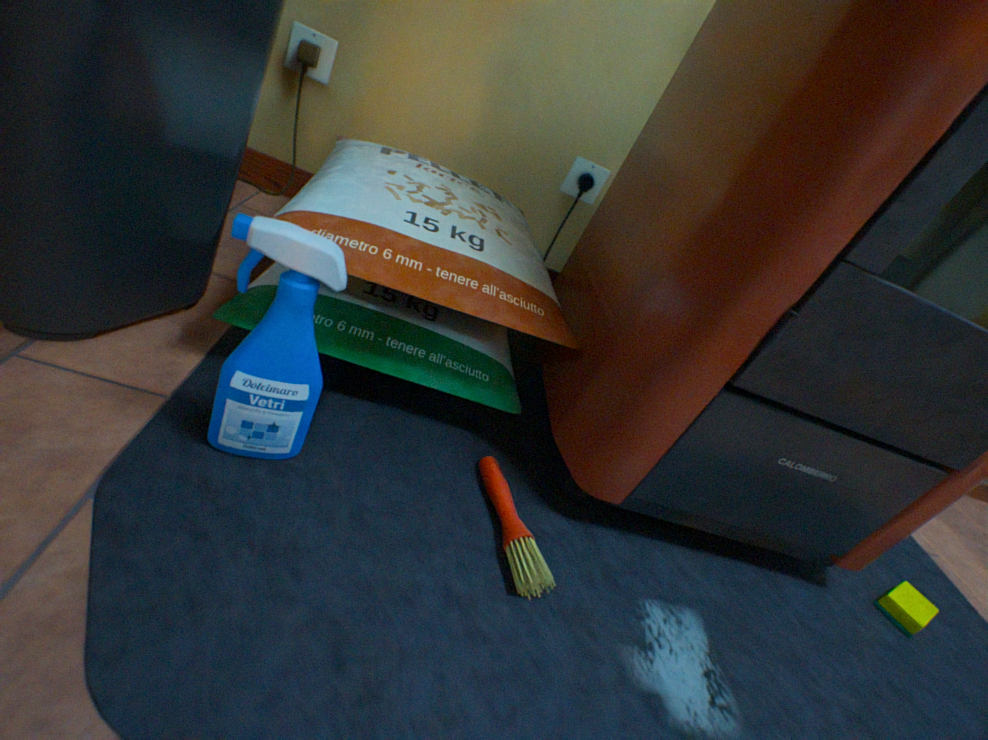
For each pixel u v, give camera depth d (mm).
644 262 644
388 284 587
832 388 559
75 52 410
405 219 659
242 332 713
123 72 443
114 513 446
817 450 618
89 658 360
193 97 514
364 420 671
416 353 700
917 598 822
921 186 438
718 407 574
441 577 529
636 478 626
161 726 346
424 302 763
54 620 372
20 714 327
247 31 520
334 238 591
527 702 461
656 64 1054
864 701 634
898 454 631
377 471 610
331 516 534
